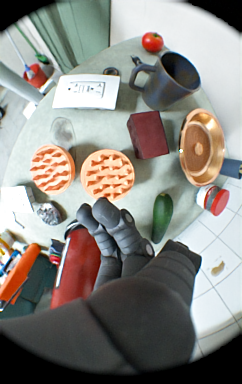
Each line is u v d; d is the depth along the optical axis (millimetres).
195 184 178
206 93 144
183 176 211
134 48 92
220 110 147
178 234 289
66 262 115
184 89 71
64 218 213
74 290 72
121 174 138
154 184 209
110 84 104
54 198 193
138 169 194
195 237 235
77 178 185
